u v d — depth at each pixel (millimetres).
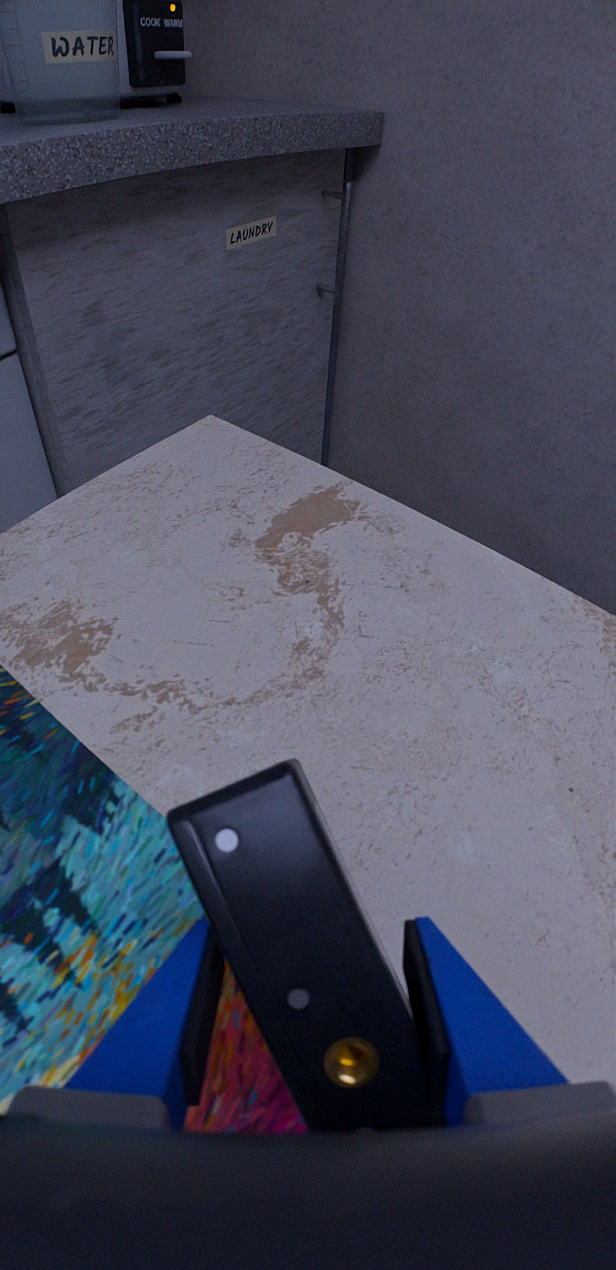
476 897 199
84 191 457
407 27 561
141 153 440
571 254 628
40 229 447
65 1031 161
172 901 191
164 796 220
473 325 763
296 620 280
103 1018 165
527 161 589
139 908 189
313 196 680
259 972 80
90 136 398
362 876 203
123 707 244
